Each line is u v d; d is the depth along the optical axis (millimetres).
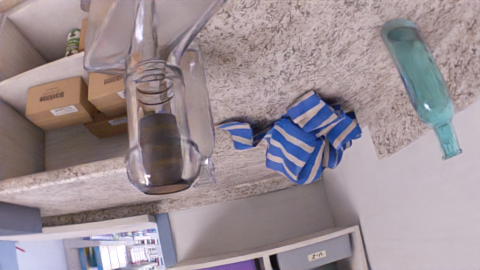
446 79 373
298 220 1110
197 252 1061
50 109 837
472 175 368
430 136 473
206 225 1096
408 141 514
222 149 630
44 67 793
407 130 511
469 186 377
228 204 1125
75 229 961
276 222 1106
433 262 485
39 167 1079
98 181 668
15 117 940
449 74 363
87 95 949
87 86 960
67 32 1123
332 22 284
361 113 603
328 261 817
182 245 1068
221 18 249
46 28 1044
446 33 332
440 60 376
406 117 507
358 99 518
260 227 1099
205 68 322
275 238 1086
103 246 2419
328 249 829
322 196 1142
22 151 963
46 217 1042
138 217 990
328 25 288
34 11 925
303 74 385
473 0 257
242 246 1074
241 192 1116
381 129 612
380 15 281
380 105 579
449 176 429
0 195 609
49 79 852
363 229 838
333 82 427
